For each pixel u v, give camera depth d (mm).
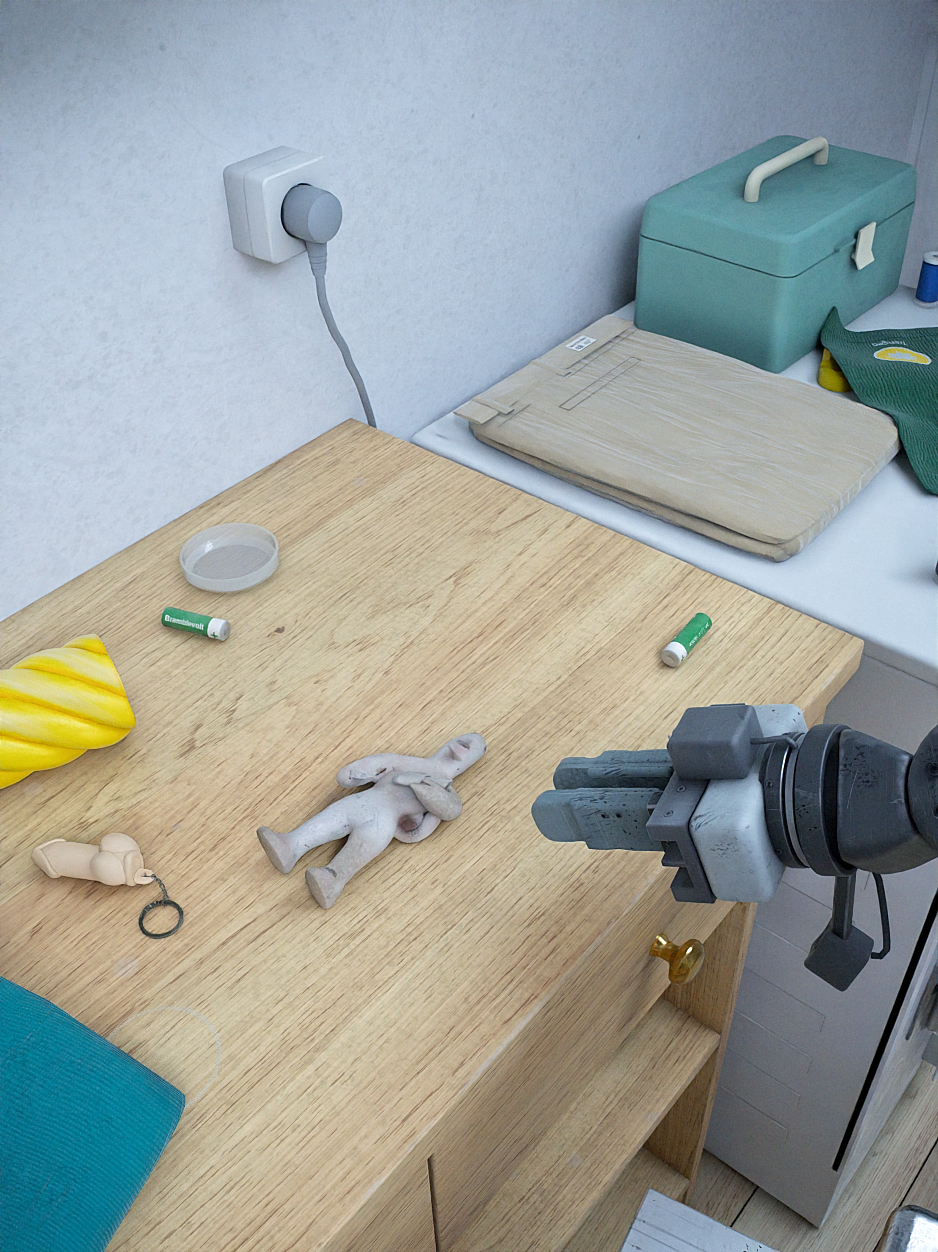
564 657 831
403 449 1044
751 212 1154
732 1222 1392
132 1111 556
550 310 1272
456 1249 1008
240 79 850
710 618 860
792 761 545
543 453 1043
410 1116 578
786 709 590
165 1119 561
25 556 875
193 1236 535
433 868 694
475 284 1155
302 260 969
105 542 929
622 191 1286
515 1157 738
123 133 795
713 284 1177
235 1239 534
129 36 769
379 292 1055
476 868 693
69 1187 524
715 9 1281
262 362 981
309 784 746
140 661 838
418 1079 593
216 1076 596
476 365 1210
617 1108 1103
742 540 959
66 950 655
